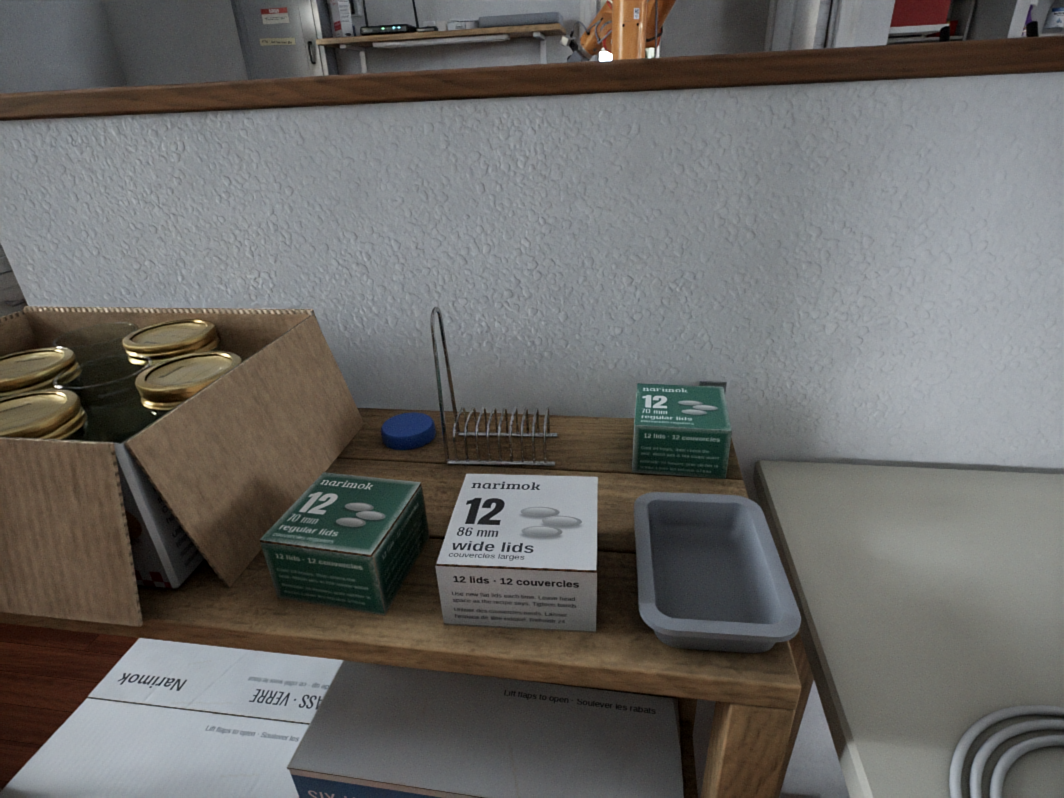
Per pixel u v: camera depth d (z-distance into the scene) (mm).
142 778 578
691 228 495
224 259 574
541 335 559
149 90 508
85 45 2410
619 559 397
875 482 529
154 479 351
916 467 562
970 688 346
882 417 544
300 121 504
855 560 443
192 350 509
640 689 326
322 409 520
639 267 516
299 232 550
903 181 455
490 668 337
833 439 562
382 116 492
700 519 408
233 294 590
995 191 449
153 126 526
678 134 464
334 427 531
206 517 380
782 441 571
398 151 503
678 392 509
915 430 545
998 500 499
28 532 356
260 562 408
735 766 343
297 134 509
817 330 517
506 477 404
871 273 489
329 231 545
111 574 353
